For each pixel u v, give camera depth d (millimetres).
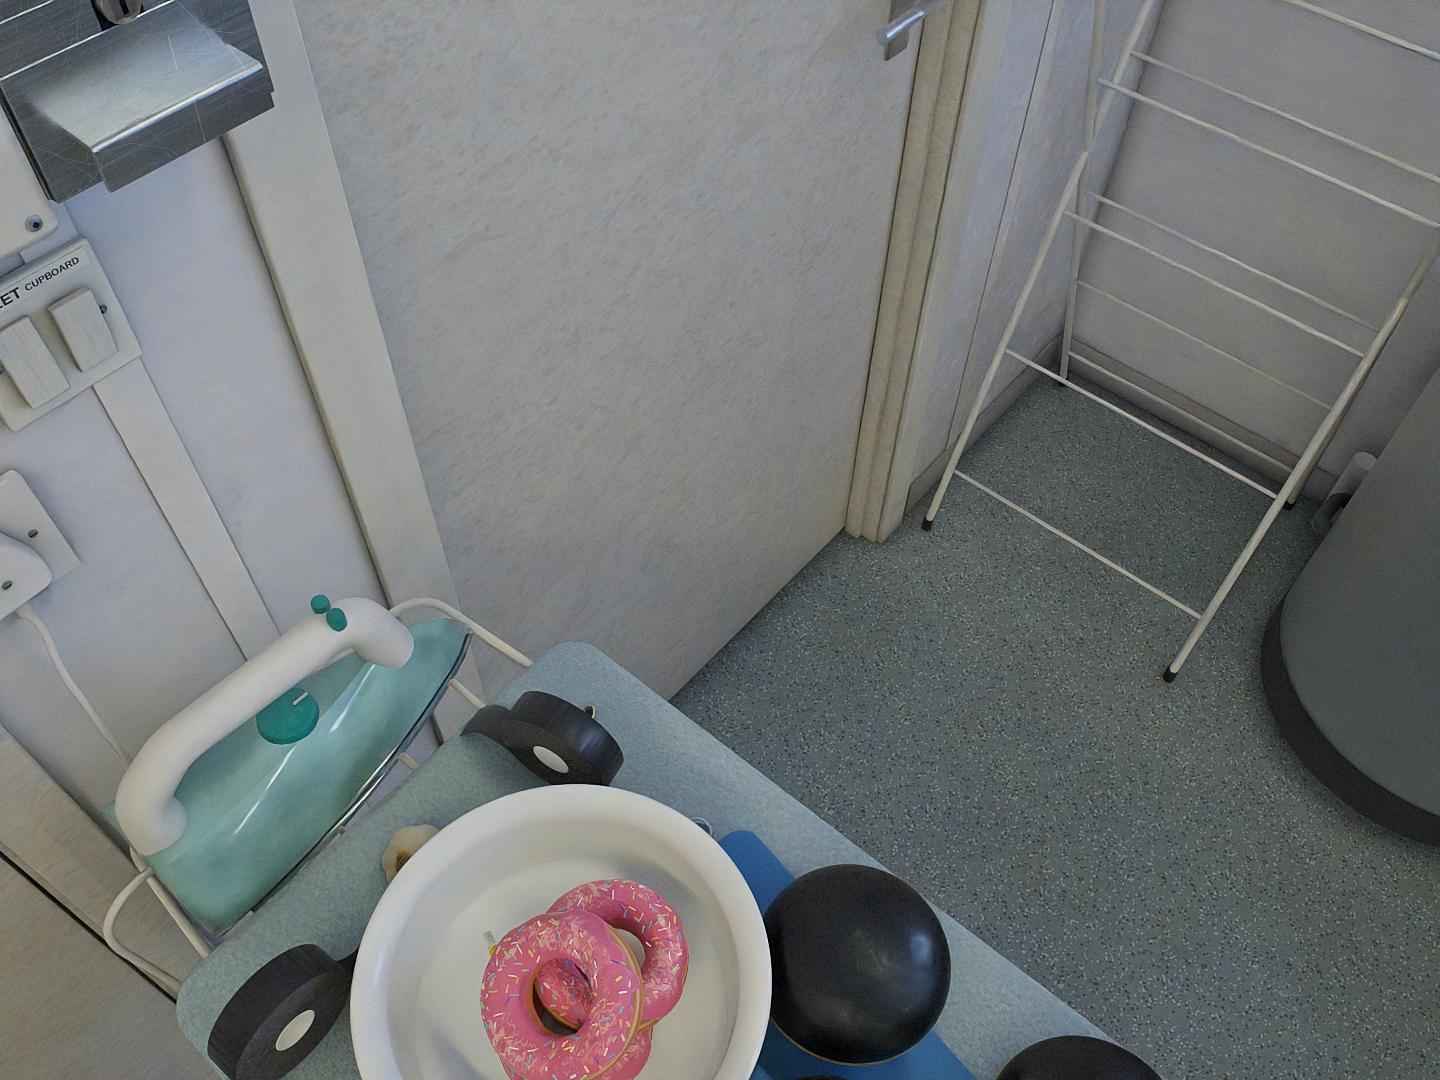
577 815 738
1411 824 1670
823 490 1906
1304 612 1732
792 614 1980
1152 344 2184
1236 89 1784
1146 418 2273
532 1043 645
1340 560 1633
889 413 1830
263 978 659
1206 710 1879
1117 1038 1566
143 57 523
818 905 696
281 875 793
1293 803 1781
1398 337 1853
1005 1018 734
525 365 1102
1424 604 1456
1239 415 2151
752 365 1470
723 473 1572
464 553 1190
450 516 1137
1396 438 1546
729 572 1776
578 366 1172
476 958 737
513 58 883
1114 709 1877
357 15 756
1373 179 1728
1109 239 2105
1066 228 1985
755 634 1954
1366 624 1567
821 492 1903
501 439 1135
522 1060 640
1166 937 1652
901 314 1678
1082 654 1940
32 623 710
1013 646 1948
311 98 681
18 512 675
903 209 1537
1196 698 1892
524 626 1368
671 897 763
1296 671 1745
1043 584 2026
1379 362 1901
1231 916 1671
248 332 752
